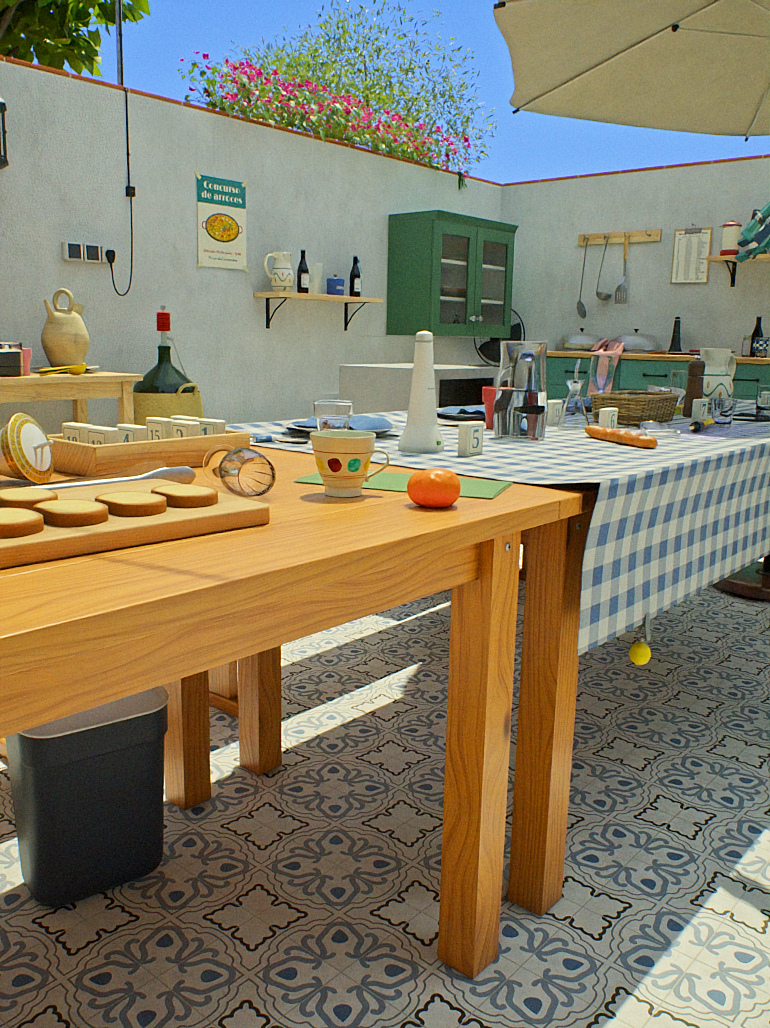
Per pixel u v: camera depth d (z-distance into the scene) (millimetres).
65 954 1370
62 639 654
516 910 1501
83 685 763
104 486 1103
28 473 1211
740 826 1775
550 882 1486
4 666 621
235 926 1446
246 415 4579
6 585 742
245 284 4447
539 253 5879
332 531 973
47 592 725
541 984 1327
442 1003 1285
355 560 894
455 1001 1290
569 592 1380
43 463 1243
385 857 1649
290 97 4416
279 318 4652
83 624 665
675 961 1381
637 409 2234
